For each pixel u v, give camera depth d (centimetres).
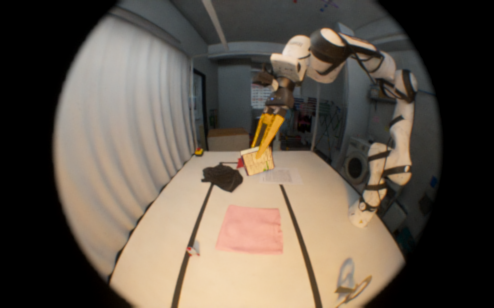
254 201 54.8
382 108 83.6
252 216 44.8
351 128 129.6
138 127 40.2
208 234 35.5
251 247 30.6
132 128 34.7
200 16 87.4
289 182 68.4
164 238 28.2
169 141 69.3
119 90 22.0
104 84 12.8
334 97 215.5
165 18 46.9
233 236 35.0
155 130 53.5
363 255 12.8
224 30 145.7
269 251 28.2
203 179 70.5
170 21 58.1
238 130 229.6
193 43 136.8
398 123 14.1
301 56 21.4
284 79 24.5
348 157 129.9
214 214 45.9
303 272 18.5
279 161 96.0
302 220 40.9
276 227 37.9
